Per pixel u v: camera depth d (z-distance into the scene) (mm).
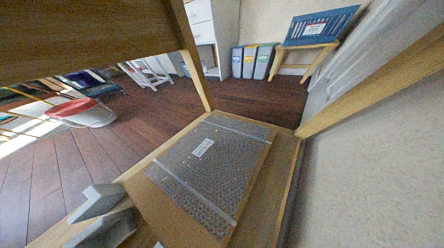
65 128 946
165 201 228
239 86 1237
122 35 192
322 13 678
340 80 472
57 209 441
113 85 1407
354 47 551
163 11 222
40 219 420
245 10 1041
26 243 368
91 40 169
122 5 176
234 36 1188
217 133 371
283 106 821
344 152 230
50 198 480
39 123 1089
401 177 132
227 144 329
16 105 914
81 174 559
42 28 135
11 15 118
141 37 214
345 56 595
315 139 372
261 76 1287
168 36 252
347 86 379
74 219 214
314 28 746
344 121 287
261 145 310
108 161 605
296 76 1269
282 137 388
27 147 800
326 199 206
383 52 308
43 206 457
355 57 457
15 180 579
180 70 1805
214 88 1280
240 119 416
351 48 567
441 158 113
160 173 280
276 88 1081
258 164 268
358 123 240
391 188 134
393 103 193
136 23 199
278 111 780
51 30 140
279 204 242
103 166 582
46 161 663
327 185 222
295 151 339
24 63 137
